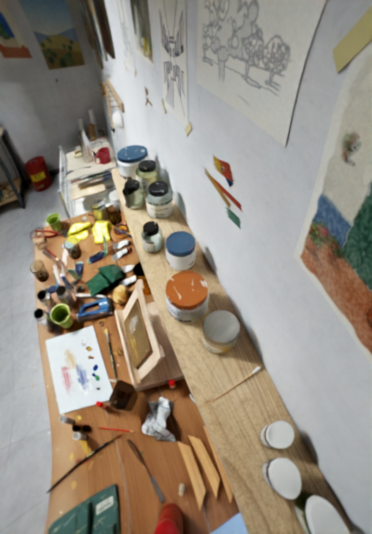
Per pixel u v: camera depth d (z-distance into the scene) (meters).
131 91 1.014
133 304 1.000
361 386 0.261
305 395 0.394
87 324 1.157
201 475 0.779
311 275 0.313
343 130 0.198
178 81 0.508
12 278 2.281
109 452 0.823
